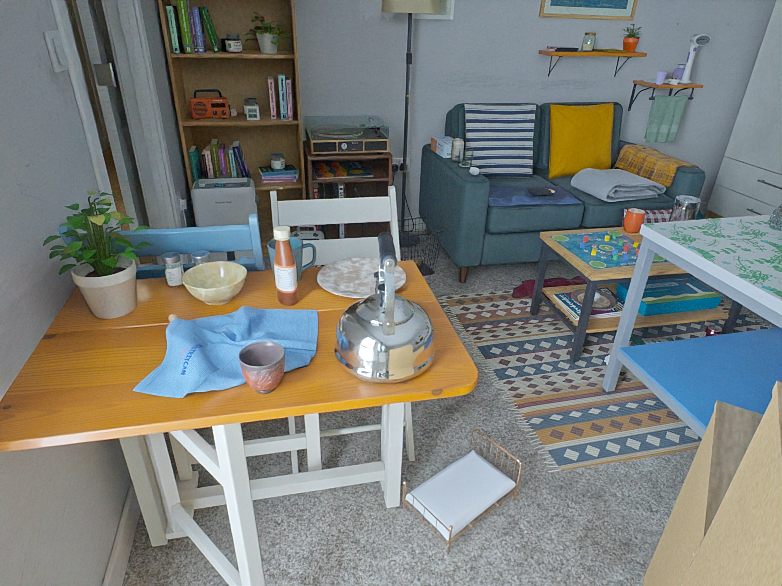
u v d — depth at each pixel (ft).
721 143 12.285
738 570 1.843
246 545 3.243
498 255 9.185
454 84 10.335
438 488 5.038
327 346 3.293
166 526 4.755
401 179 11.047
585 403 6.578
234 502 3.043
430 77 10.175
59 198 3.892
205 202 8.666
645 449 5.912
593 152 10.237
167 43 8.153
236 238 3.948
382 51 9.769
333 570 4.557
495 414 6.378
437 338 3.405
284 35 9.234
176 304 3.704
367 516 5.050
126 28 6.695
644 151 10.317
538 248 9.289
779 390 2.068
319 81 9.787
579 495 5.334
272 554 4.676
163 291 3.866
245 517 3.143
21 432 2.578
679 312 7.668
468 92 10.469
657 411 6.479
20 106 3.410
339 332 3.027
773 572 1.508
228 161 9.361
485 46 10.114
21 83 3.451
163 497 4.274
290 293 3.666
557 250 7.410
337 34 9.474
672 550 3.360
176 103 8.580
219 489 4.784
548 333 8.001
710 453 3.085
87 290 3.370
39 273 3.473
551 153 10.218
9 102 3.271
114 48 6.822
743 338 6.630
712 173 12.636
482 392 6.742
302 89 9.792
